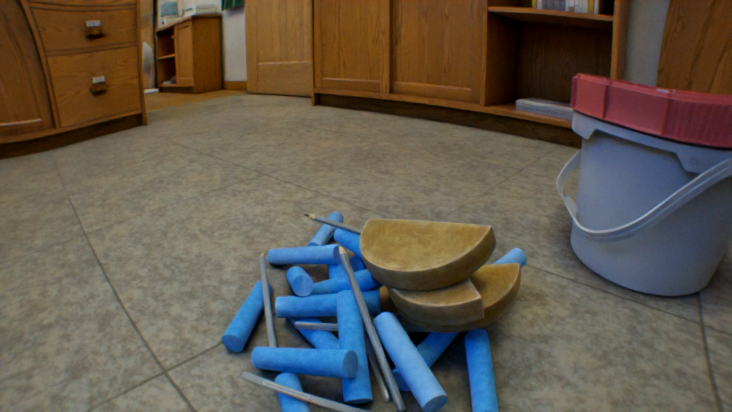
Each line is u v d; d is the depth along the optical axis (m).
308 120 1.593
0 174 1.026
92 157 1.178
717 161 0.328
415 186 0.841
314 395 0.327
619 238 0.402
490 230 0.338
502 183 0.862
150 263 0.532
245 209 0.726
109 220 0.673
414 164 0.994
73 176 0.969
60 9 1.244
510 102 1.572
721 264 0.495
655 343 0.351
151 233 0.625
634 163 0.408
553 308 0.436
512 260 0.444
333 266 0.498
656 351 0.339
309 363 0.312
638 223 0.377
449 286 0.337
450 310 0.321
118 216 0.692
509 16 1.322
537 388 0.321
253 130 1.431
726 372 0.306
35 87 1.272
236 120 1.660
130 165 1.045
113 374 0.319
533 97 1.483
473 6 1.299
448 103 1.475
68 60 1.320
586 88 0.447
